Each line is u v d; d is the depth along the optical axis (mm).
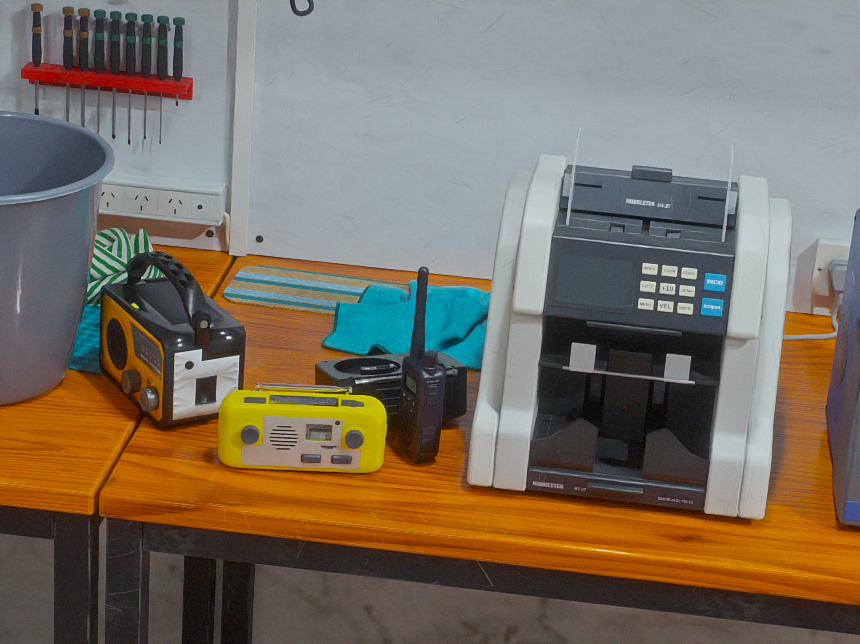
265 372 2589
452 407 2463
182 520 2270
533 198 2282
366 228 2921
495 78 2823
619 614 3117
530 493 2338
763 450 2282
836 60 2763
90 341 2634
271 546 2282
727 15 2757
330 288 2854
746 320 2230
